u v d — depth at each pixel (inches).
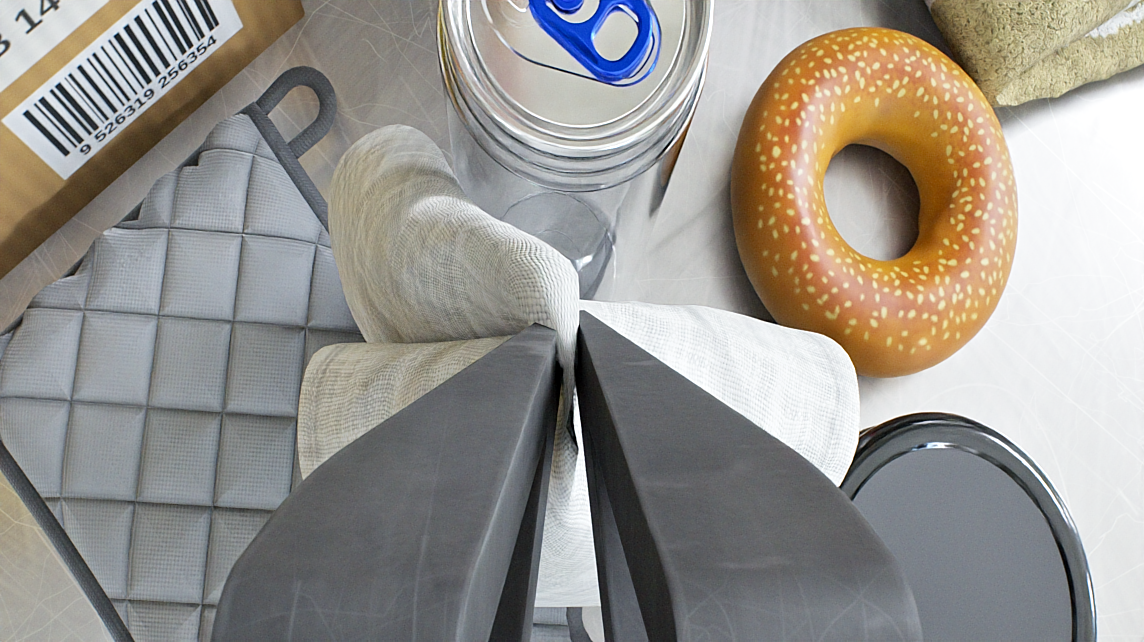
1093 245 13.93
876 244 13.68
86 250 12.83
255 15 12.86
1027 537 9.99
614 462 4.10
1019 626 9.81
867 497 9.94
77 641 11.91
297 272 11.89
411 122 13.51
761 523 3.22
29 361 11.46
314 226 12.26
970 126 12.70
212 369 11.58
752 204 12.44
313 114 13.43
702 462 3.68
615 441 4.03
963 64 13.43
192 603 11.07
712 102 13.91
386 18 13.78
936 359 12.42
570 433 5.31
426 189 7.68
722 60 14.05
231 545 11.22
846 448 7.36
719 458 3.70
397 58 13.68
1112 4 13.13
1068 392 13.48
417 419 4.03
